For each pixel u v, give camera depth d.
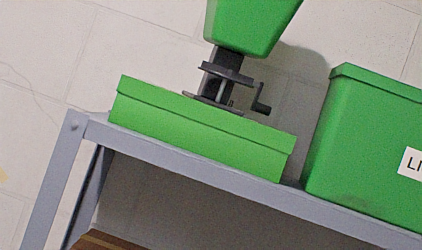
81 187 2.010
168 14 2.034
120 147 1.593
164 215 2.039
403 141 1.659
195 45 2.032
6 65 2.054
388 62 2.010
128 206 2.043
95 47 2.043
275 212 2.027
